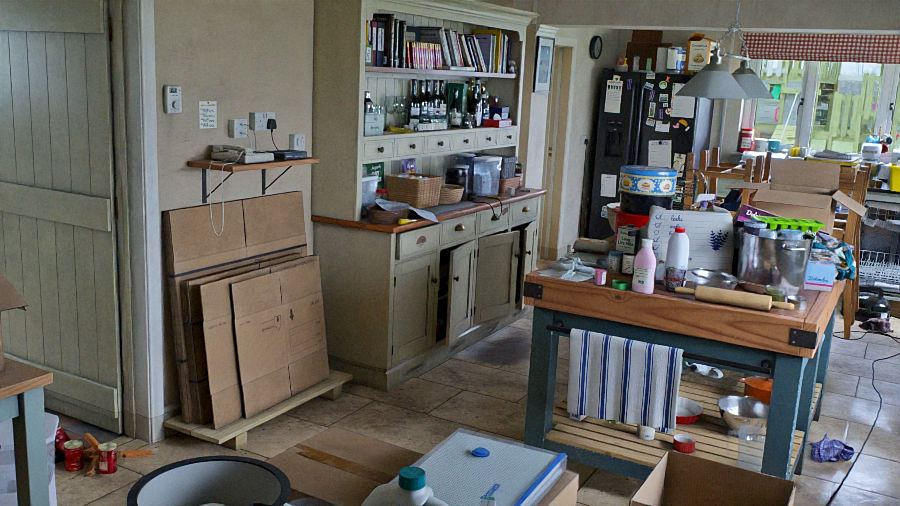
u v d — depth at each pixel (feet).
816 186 13.986
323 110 14.407
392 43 14.901
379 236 14.342
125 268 11.945
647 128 25.572
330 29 14.069
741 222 12.470
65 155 12.115
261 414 12.821
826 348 14.107
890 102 24.753
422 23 17.143
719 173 18.958
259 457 12.081
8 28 12.195
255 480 5.906
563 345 17.814
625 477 12.020
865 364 17.534
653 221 11.147
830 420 14.466
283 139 13.985
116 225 12.689
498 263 17.863
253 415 12.759
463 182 17.345
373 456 6.967
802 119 25.954
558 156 25.316
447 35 16.804
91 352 12.544
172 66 11.717
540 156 21.969
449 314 15.959
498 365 16.394
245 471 5.956
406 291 14.975
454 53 17.062
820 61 25.516
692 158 19.170
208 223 12.520
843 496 11.773
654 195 12.291
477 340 17.720
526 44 20.759
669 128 25.247
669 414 10.405
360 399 14.372
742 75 12.934
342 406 14.038
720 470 7.235
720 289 10.163
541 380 11.491
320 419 13.479
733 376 14.170
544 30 20.847
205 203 12.644
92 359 12.559
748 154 25.814
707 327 10.151
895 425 14.385
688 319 10.250
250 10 12.885
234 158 12.181
